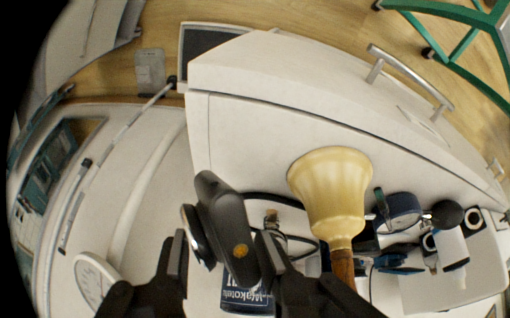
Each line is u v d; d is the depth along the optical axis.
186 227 0.072
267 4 0.457
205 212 0.081
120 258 0.243
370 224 0.232
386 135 0.126
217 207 0.068
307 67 0.126
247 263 0.084
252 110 0.108
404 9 0.288
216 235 0.073
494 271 0.170
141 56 0.509
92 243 0.270
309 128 0.120
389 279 0.538
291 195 0.187
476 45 0.406
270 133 0.123
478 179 0.174
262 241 0.100
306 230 0.266
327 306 0.084
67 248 0.196
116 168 0.437
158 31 0.443
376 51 0.137
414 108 0.199
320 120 0.116
